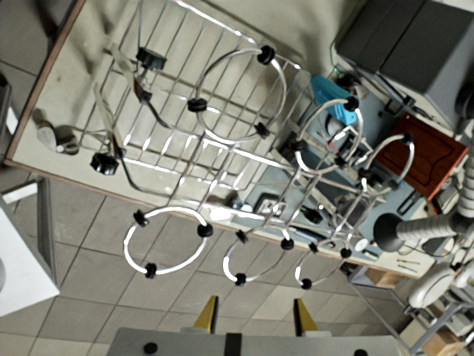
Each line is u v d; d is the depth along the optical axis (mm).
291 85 728
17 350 1837
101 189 703
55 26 1184
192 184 789
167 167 742
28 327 1790
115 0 545
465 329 2033
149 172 730
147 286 1998
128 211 1701
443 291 975
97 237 1699
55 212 1540
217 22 605
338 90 701
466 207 669
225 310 2412
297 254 2424
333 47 762
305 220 1007
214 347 159
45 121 590
